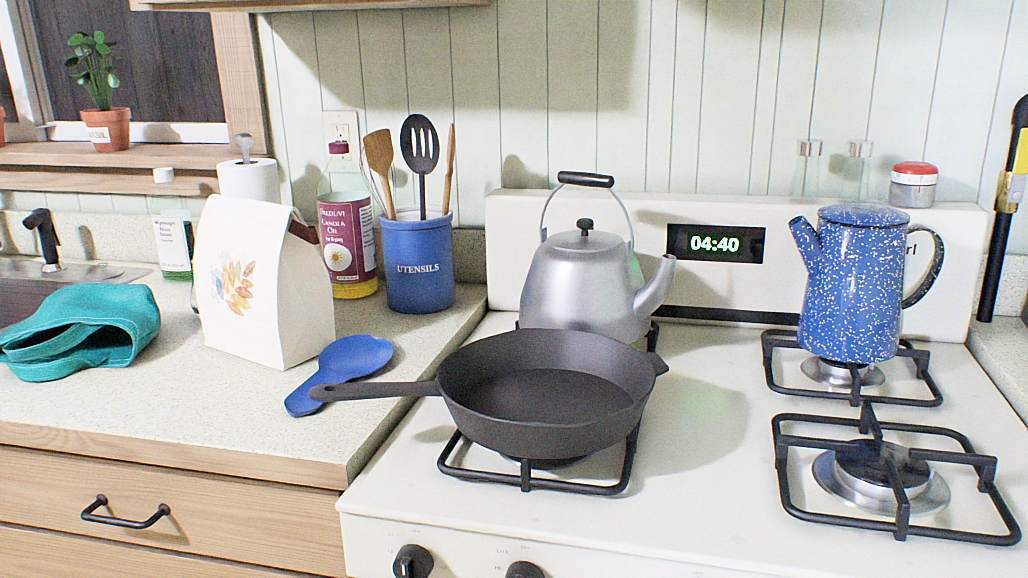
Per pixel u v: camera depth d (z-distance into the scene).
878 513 0.763
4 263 1.600
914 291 1.141
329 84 1.377
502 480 0.815
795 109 1.194
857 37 1.141
